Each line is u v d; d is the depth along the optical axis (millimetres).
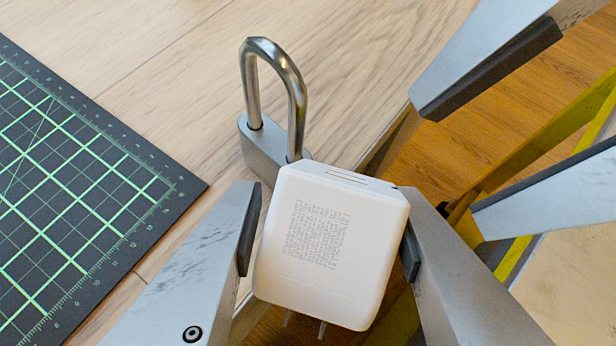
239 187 107
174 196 204
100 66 247
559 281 218
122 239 191
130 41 260
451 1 310
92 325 173
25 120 220
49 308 172
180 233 198
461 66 76
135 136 221
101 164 210
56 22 264
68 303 174
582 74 1201
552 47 1252
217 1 287
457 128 1050
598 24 1336
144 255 190
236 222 92
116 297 180
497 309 70
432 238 89
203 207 206
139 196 203
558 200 62
